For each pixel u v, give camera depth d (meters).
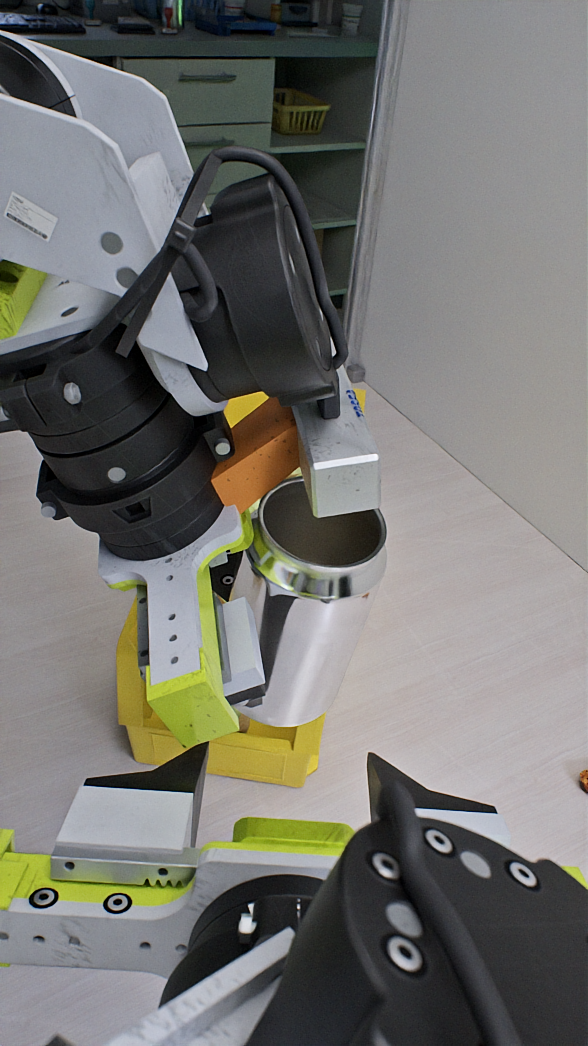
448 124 0.792
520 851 0.534
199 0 2.461
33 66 0.233
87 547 0.742
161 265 0.212
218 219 0.235
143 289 0.217
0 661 0.626
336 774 0.570
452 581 0.746
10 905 0.219
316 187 3.034
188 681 0.260
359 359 1.045
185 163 0.263
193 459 0.287
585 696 0.647
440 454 0.921
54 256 0.218
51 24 2.066
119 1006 0.440
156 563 0.306
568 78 0.655
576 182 0.673
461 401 0.879
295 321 0.230
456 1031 0.104
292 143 2.583
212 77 2.243
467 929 0.124
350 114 2.740
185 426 0.289
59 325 0.242
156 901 0.225
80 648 0.644
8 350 0.249
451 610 0.714
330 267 3.094
